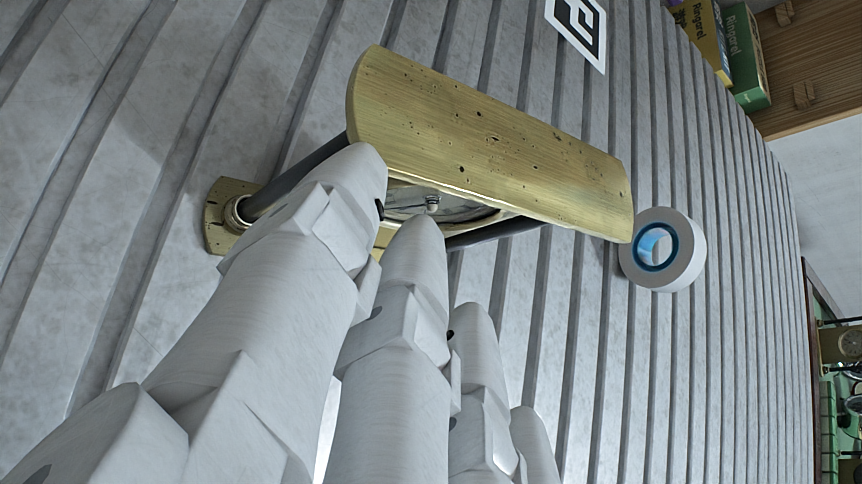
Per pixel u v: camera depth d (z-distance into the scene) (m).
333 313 0.051
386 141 0.112
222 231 0.185
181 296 0.176
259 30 0.217
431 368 0.066
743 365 0.485
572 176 0.155
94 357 0.163
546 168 0.147
